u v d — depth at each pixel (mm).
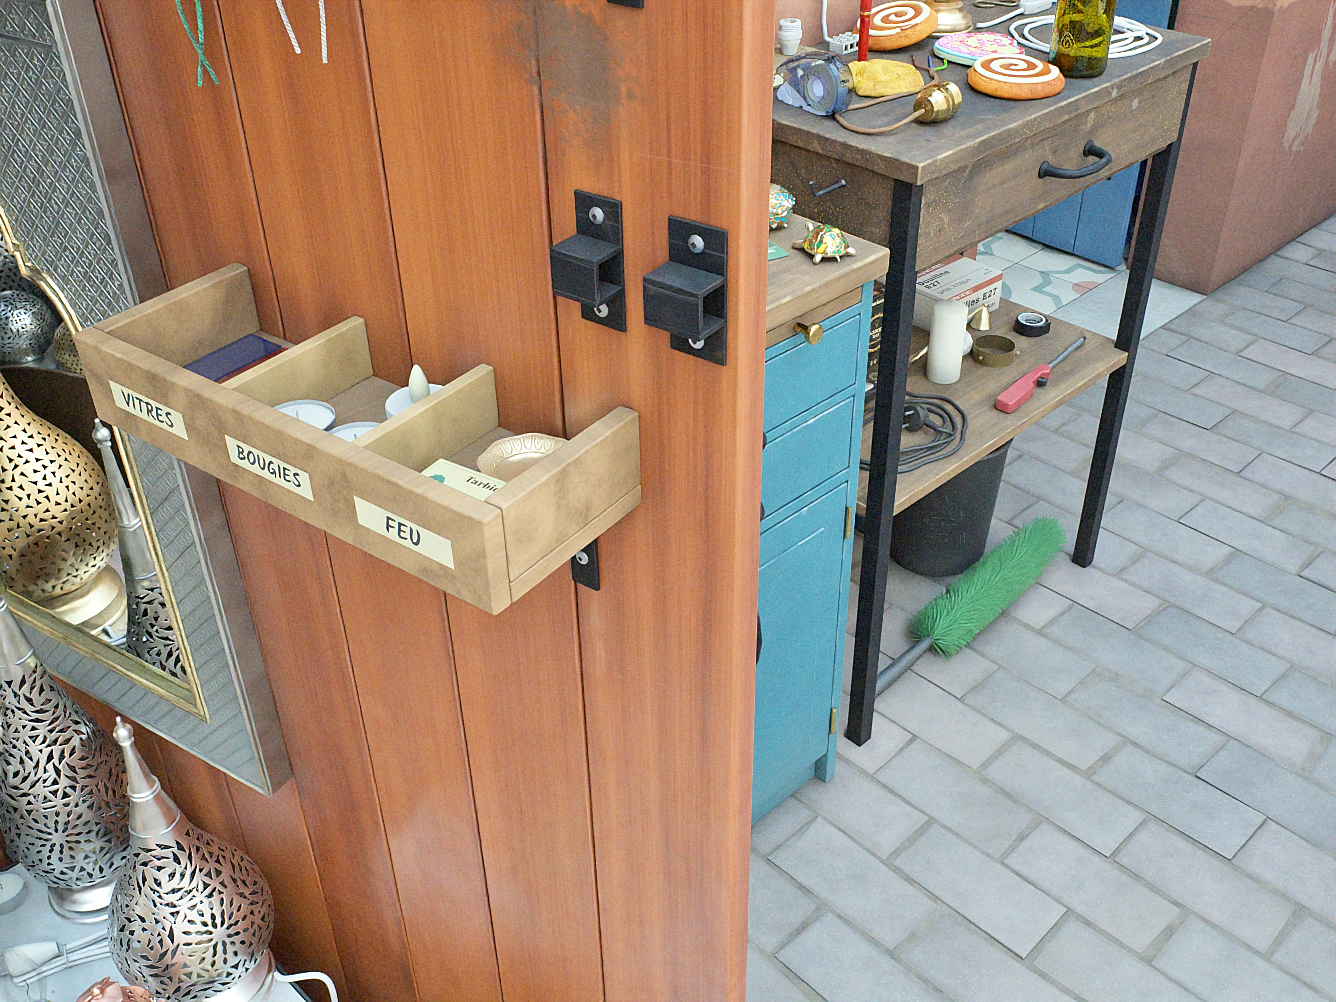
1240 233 2974
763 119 536
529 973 1013
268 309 793
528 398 687
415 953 1128
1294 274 3068
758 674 1559
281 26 664
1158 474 2416
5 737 1102
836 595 1618
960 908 1645
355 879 1129
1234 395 2634
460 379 682
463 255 664
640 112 555
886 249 1372
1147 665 1998
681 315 567
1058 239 3162
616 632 738
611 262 603
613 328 623
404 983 1175
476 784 920
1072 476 2413
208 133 744
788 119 1490
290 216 735
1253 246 3059
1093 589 2145
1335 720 1897
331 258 731
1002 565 2077
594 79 561
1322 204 3260
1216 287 3005
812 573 1550
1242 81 2733
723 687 705
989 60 1571
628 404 644
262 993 1135
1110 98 1591
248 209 756
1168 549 2230
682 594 688
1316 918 1627
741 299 571
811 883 1679
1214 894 1656
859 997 1544
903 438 1781
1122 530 2274
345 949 1222
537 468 602
